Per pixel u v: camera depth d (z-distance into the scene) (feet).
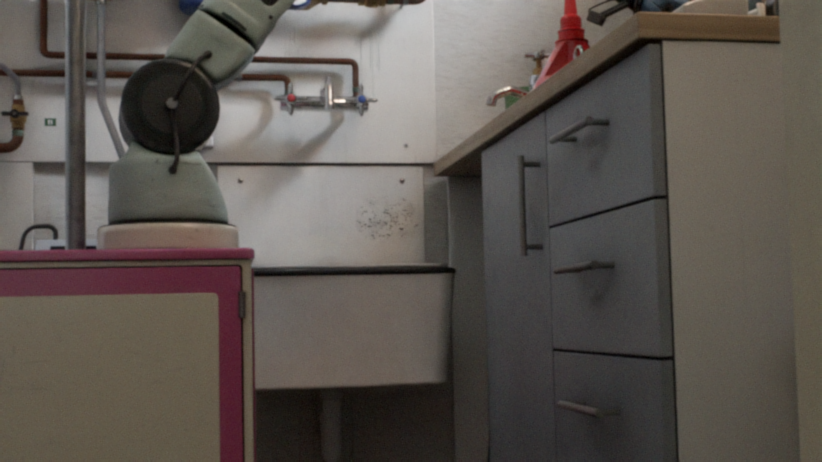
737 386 4.049
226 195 7.714
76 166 5.675
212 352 4.236
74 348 4.136
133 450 4.151
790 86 1.419
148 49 7.663
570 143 4.996
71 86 5.700
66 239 5.658
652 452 4.083
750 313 4.081
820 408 1.356
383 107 7.968
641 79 4.151
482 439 7.847
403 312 6.821
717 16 4.138
